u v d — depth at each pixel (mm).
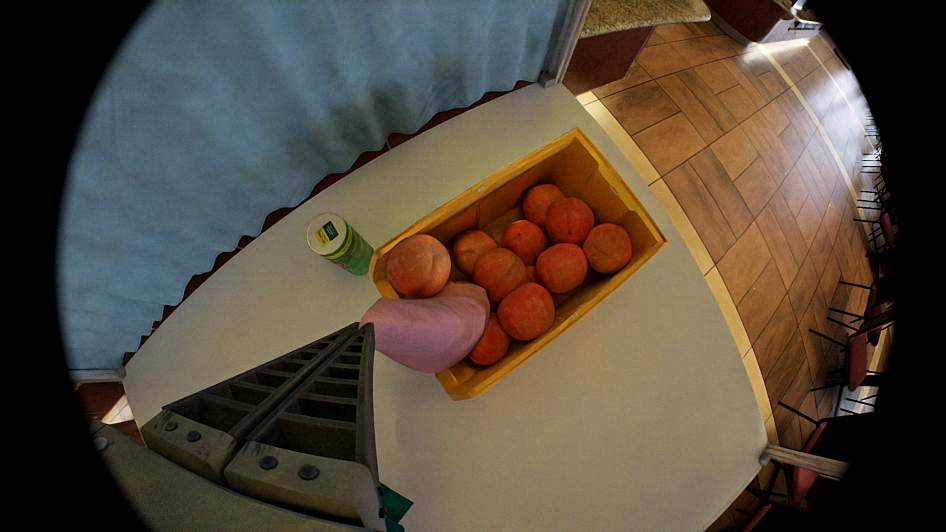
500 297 493
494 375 399
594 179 485
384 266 463
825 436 808
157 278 474
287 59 326
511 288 485
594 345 600
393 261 392
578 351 597
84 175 173
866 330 911
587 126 699
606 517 523
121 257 344
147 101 204
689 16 813
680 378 591
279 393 81
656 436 564
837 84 2570
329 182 1095
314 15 289
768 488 1222
